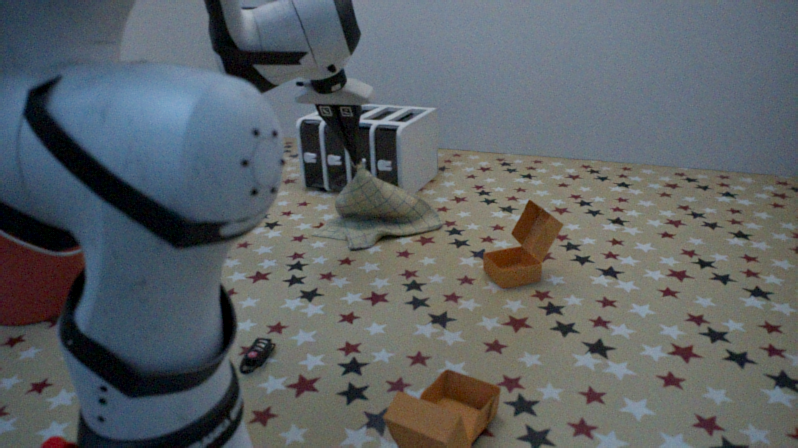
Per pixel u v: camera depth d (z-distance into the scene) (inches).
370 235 38.80
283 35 26.55
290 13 26.61
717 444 21.51
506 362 26.75
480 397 23.97
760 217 40.56
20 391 25.97
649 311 30.14
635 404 23.77
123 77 12.13
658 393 24.31
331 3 26.72
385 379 25.98
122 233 12.28
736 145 48.75
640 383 24.96
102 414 15.18
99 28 14.29
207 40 60.79
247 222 12.97
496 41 53.11
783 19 43.96
